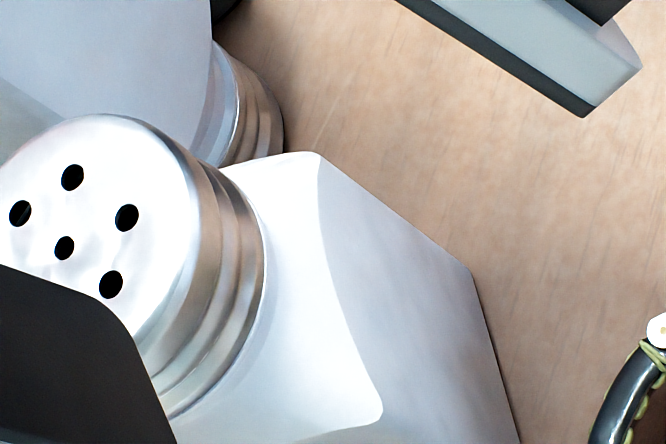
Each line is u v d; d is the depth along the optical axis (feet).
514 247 1.083
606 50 0.524
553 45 0.513
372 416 0.872
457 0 0.482
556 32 0.509
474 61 1.137
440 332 0.988
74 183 0.887
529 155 1.098
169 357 0.805
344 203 0.938
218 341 0.828
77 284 0.815
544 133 1.098
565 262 1.065
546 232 1.076
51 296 0.619
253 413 0.861
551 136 1.095
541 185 1.088
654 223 1.046
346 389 0.867
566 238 1.069
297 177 0.915
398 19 1.174
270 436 0.867
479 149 1.116
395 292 0.951
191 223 0.800
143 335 0.792
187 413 0.842
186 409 0.841
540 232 1.078
